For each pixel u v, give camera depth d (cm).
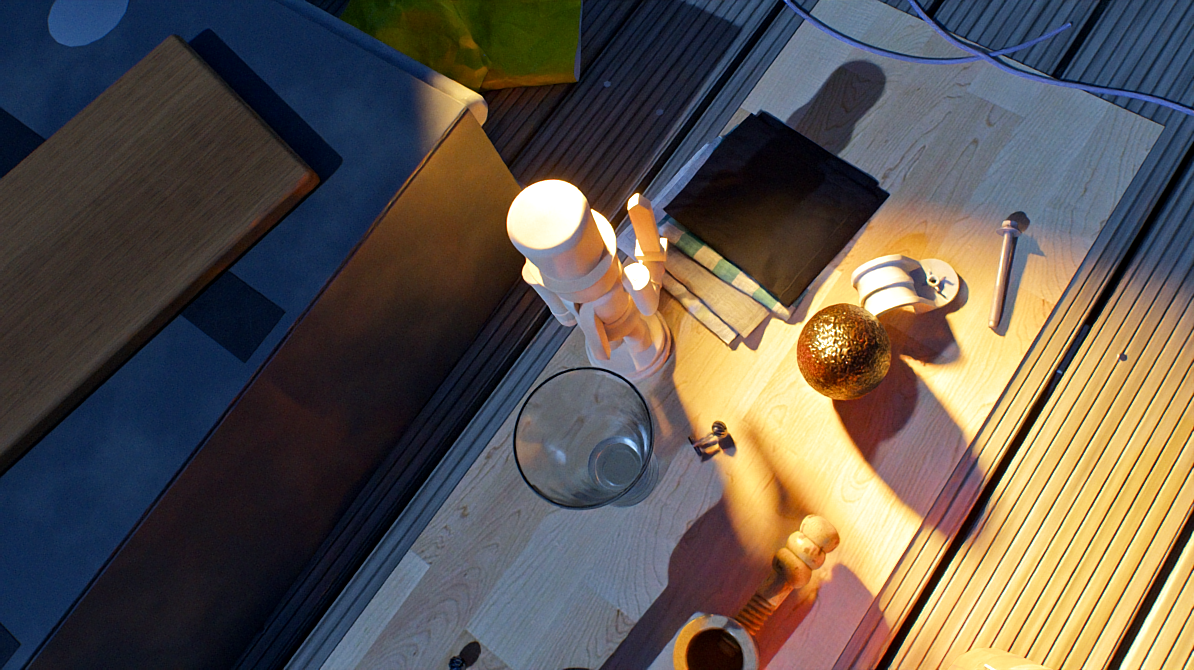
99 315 57.0
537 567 69.8
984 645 62.8
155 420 55.7
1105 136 74.7
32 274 59.1
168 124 61.8
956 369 69.8
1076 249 71.6
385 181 59.2
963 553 65.2
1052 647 62.1
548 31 87.2
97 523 53.8
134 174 60.7
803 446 69.7
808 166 77.3
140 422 55.8
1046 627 62.6
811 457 69.3
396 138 60.3
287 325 56.5
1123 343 68.6
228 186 59.0
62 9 70.1
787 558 62.8
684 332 74.7
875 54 81.2
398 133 60.4
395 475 74.6
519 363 76.3
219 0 67.6
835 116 79.6
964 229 73.8
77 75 67.3
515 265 77.3
